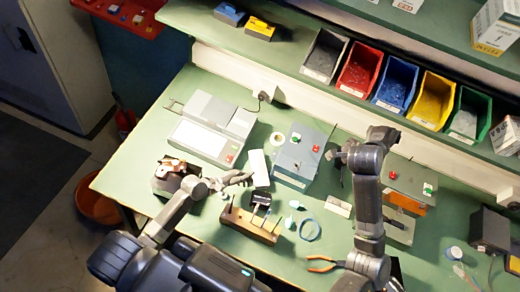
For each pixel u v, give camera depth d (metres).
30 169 2.118
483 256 1.400
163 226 1.084
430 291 1.287
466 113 1.148
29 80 1.868
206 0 1.251
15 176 2.081
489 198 1.557
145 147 1.397
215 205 1.320
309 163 1.338
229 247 1.246
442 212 1.476
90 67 1.944
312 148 1.375
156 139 1.425
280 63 1.146
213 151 1.382
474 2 0.986
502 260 1.405
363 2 0.893
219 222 1.288
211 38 1.153
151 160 1.372
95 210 2.055
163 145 1.416
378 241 0.867
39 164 2.144
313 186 1.435
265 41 1.190
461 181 1.570
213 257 0.547
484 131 1.073
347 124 1.520
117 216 1.912
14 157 2.141
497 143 1.097
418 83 1.157
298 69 1.146
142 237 1.067
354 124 1.503
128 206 1.266
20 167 2.115
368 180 0.820
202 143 1.393
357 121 1.482
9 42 1.632
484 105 1.148
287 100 1.552
